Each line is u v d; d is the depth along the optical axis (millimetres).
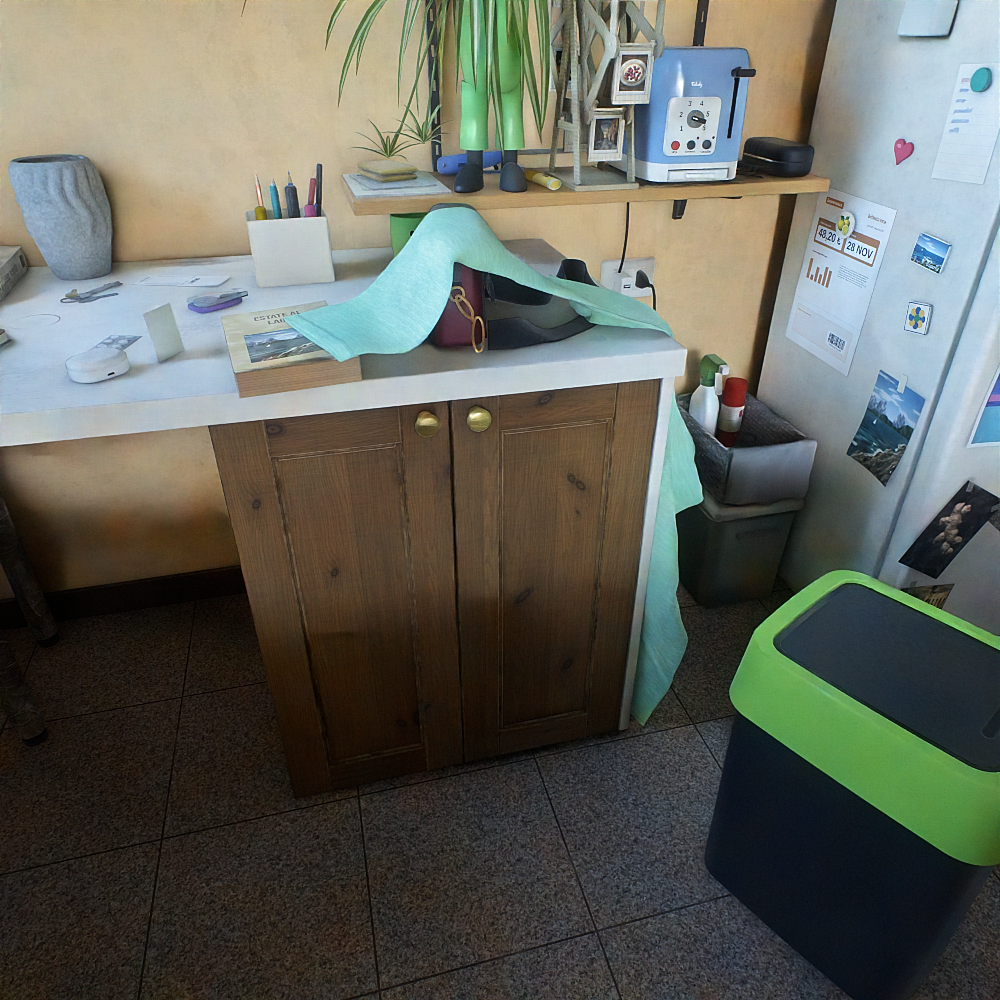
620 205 1481
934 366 1203
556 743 1354
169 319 908
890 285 1271
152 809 1239
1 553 1429
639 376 947
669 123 1145
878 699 828
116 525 1563
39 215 1128
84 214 1143
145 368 885
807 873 969
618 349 942
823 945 997
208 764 1315
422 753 1250
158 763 1317
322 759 1197
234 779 1288
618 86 1051
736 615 1654
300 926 1077
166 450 1506
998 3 1021
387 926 1077
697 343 1690
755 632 915
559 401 966
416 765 1262
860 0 1256
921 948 887
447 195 1149
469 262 847
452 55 1274
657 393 998
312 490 949
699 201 1518
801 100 1465
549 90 1305
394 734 1218
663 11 1011
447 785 1278
